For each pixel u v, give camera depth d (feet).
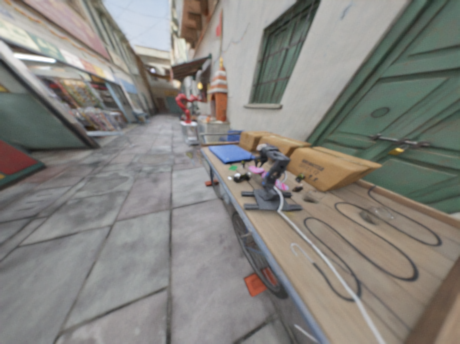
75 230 3.269
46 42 6.936
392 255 1.156
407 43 1.917
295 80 3.493
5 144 4.810
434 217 1.602
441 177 1.939
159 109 47.070
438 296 0.883
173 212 3.983
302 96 3.419
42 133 7.216
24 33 5.885
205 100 13.060
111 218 3.659
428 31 1.770
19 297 2.134
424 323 0.757
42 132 7.181
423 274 1.028
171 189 5.076
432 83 1.823
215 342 1.824
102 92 15.992
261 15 4.016
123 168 6.448
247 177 2.146
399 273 1.025
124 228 3.397
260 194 1.666
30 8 6.441
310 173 2.138
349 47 2.350
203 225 3.605
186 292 2.296
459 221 1.452
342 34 2.395
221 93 7.596
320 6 2.594
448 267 1.086
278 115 4.384
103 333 1.846
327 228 1.401
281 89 4.323
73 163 6.668
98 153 8.089
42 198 4.242
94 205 4.079
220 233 3.405
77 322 1.926
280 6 3.373
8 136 6.834
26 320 1.918
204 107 14.557
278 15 3.485
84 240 3.050
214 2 6.374
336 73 2.621
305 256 1.108
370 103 2.443
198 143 11.468
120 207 4.069
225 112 8.088
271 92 4.753
